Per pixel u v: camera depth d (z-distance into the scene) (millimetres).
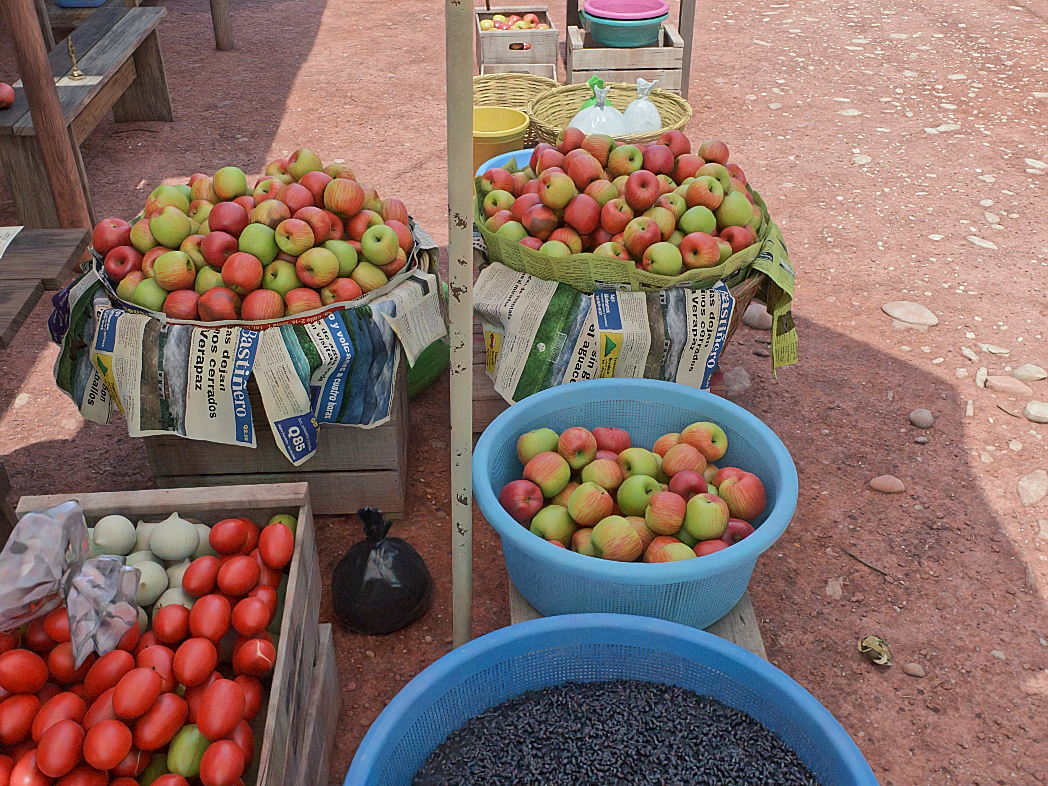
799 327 3092
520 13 5250
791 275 2333
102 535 1598
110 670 1374
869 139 4382
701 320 2165
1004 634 2084
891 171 4095
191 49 5571
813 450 2593
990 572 2229
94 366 2048
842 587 2188
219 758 1264
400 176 4087
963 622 2110
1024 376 2836
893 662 2023
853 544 2304
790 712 1407
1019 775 1811
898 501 2428
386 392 2125
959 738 1876
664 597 1677
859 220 3713
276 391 1934
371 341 2026
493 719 1480
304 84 5058
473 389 2422
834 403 2762
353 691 1972
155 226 2036
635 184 2187
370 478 2310
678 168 2402
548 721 1432
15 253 1929
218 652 1487
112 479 2509
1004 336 3048
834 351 2979
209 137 4459
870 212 3773
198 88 5018
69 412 2745
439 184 4020
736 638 1779
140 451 2600
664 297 2149
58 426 2691
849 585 2199
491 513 1717
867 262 3445
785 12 6148
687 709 1447
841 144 4346
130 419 2000
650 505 1781
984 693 1962
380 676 2002
